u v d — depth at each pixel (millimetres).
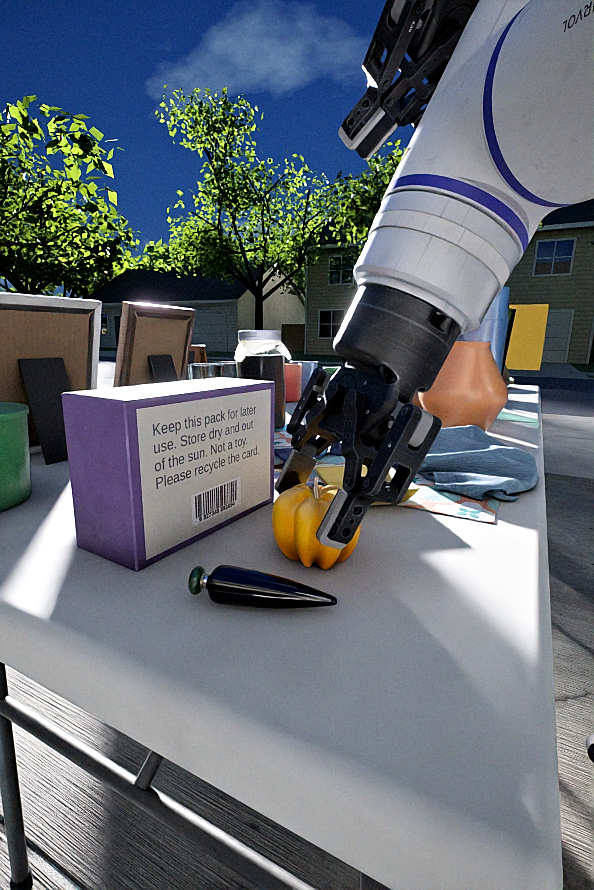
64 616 263
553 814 161
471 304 273
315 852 807
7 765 671
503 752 180
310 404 368
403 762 175
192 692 209
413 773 171
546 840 150
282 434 759
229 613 268
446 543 365
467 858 149
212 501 370
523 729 191
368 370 305
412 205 267
